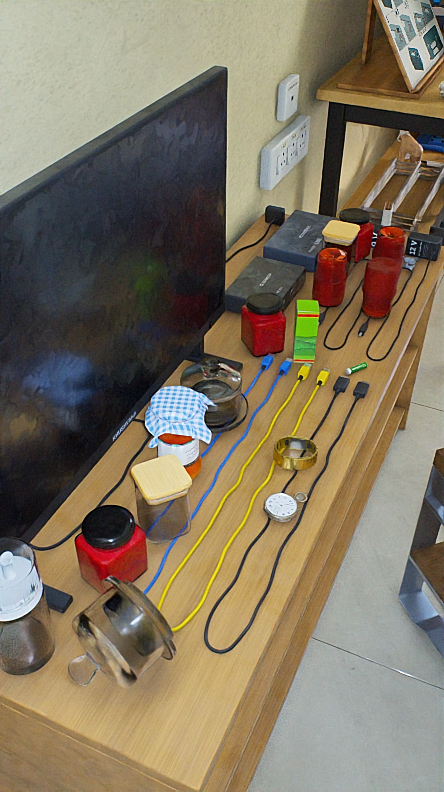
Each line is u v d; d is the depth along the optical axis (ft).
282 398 4.108
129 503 3.493
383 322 4.687
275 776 4.282
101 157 2.786
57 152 3.342
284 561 3.239
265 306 4.244
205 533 3.343
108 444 3.510
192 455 3.484
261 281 4.823
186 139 3.384
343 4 6.529
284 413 4.009
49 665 2.844
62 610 3.004
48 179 2.536
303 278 4.972
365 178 8.485
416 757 4.375
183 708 2.717
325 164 6.739
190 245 3.744
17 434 2.777
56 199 2.598
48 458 3.033
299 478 3.631
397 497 5.986
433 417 6.757
